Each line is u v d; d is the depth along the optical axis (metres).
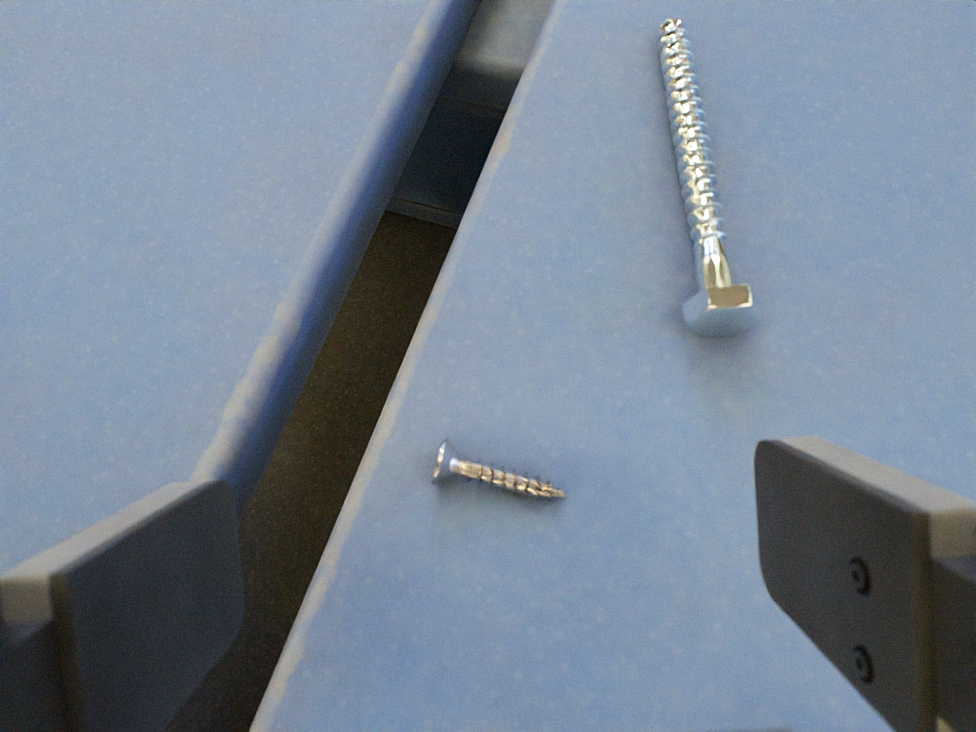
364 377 0.297
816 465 0.077
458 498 0.133
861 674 0.069
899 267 0.143
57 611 0.061
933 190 0.149
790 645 0.119
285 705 0.122
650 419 0.135
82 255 0.160
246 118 0.171
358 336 0.305
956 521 0.059
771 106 0.160
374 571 0.129
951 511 0.059
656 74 0.166
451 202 0.286
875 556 0.065
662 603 0.123
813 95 0.160
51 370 0.150
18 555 0.135
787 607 0.088
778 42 0.167
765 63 0.165
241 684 0.256
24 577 0.061
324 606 0.127
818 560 0.078
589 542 0.128
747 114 0.160
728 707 0.116
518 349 0.143
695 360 0.139
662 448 0.133
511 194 0.157
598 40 0.171
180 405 0.144
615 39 0.171
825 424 0.132
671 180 0.155
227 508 0.095
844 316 0.140
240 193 0.163
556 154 0.160
